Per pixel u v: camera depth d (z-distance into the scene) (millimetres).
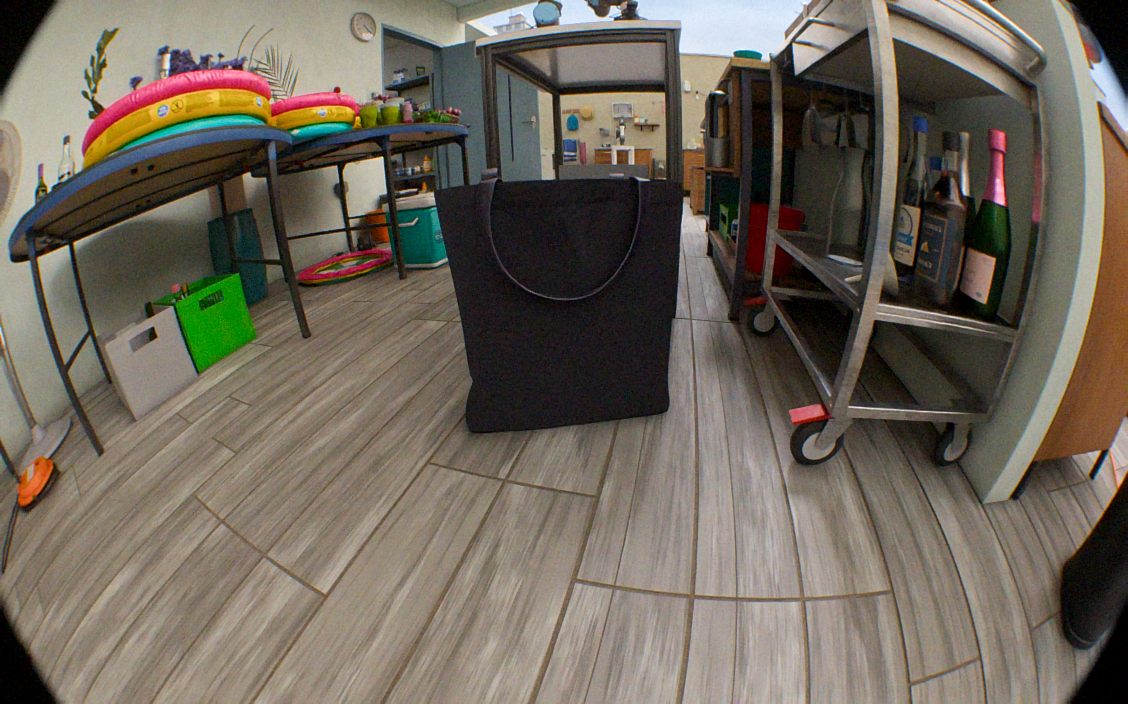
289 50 1644
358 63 2313
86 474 422
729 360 918
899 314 394
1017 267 323
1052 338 239
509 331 626
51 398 570
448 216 537
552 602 402
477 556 465
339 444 672
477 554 468
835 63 450
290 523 483
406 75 3714
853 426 641
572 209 536
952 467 472
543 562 457
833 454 538
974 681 126
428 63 3766
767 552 432
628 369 685
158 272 1241
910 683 190
